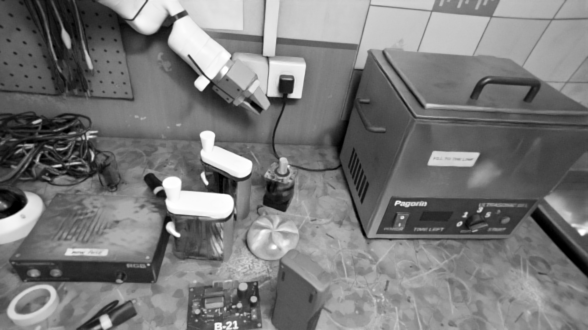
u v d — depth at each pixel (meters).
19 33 0.726
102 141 0.898
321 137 0.987
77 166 0.817
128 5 0.602
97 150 0.848
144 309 0.579
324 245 0.724
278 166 0.761
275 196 0.755
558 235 0.825
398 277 0.687
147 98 0.858
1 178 0.744
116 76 0.799
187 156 0.893
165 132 0.925
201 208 0.578
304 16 0.772
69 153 0.770
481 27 0.826
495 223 0.734
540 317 0.660
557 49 0.885
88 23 0.723
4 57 0.754
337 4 0.763
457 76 0.655
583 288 0.726
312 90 0.888
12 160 0.779
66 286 0.594
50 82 0.794
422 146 0.581
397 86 0.615
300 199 0.820
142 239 0.602
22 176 0.774
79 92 0.815
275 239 0.669
